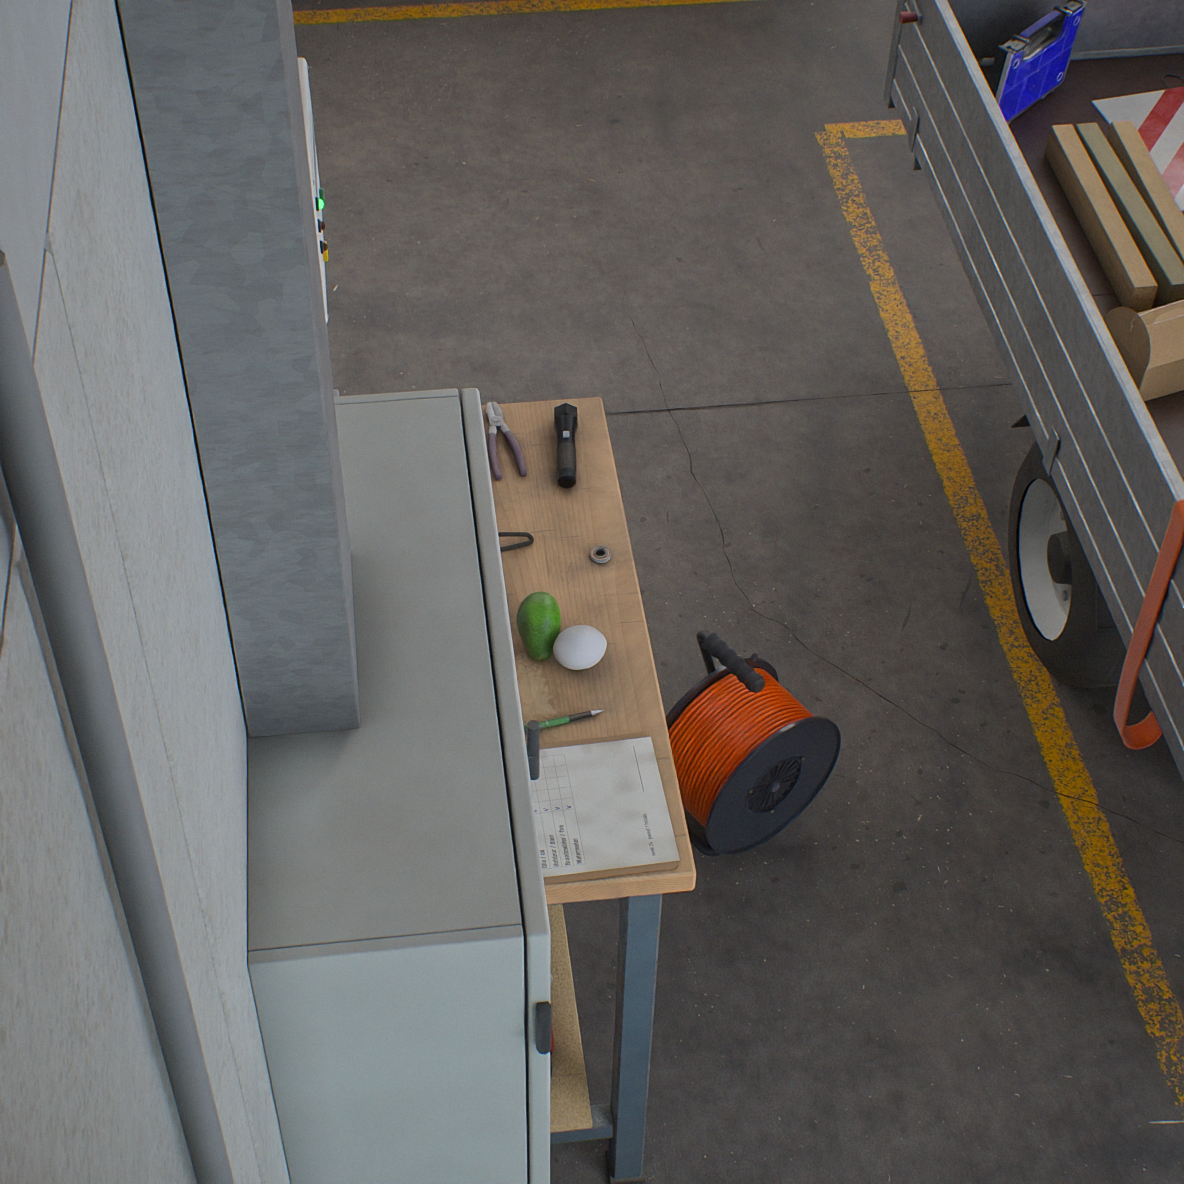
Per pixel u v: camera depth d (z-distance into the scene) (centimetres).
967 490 433.3
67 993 70.1
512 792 149.9
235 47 109.8
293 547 138.8
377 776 150.8
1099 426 322.3
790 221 503.6
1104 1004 342.3
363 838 146.7
